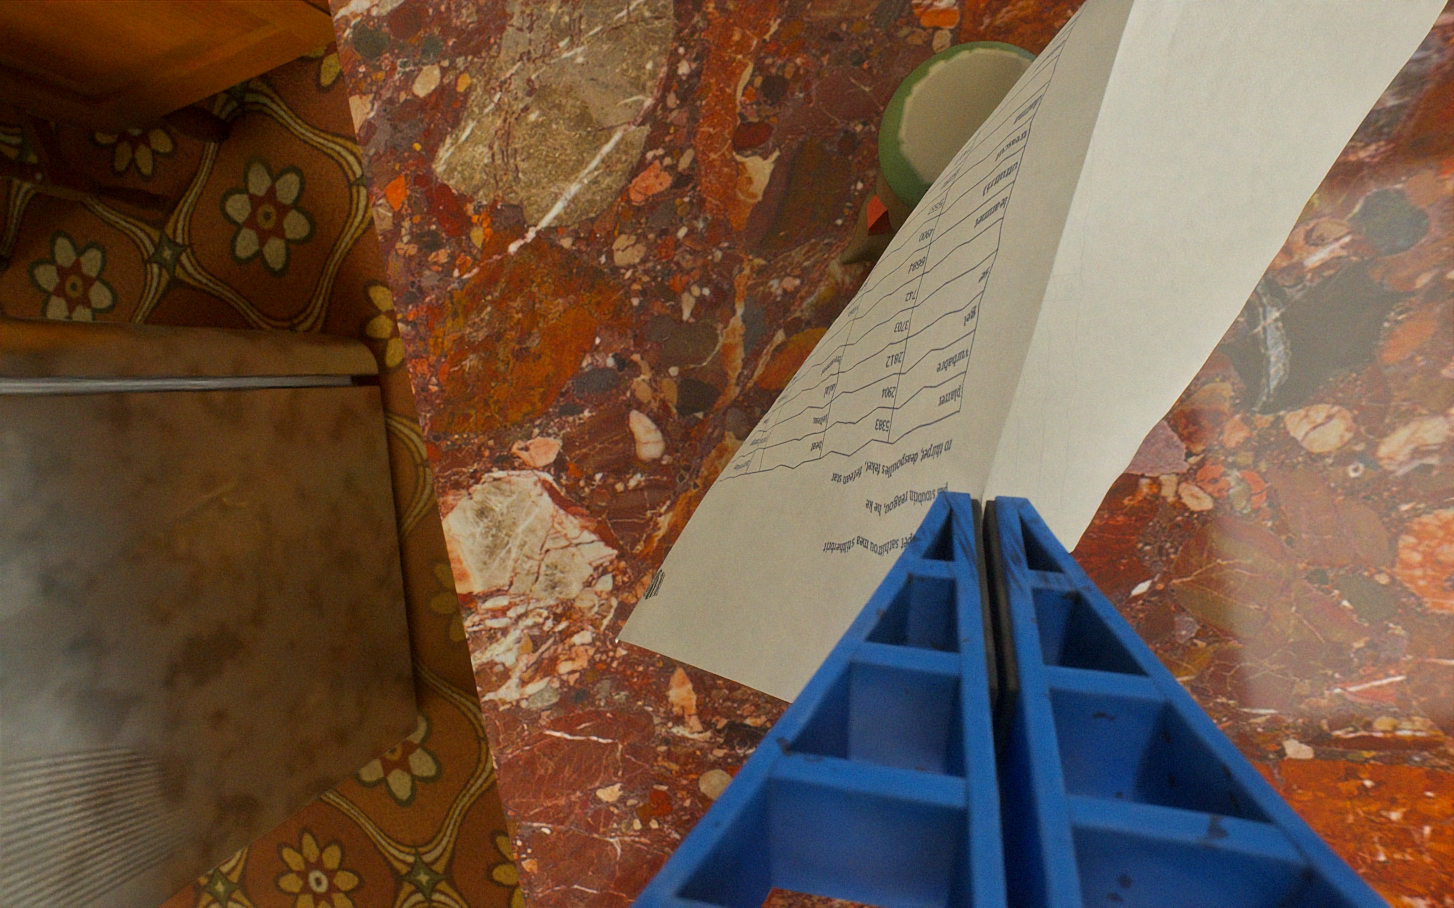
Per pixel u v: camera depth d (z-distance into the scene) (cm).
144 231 142.2
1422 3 21.7
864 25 28.2
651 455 31.8
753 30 29.2
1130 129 21.0
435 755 134.7
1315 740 26.2
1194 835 6.5
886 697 8.5
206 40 102.1
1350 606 25.6
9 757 76.4
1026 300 12.0
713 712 32.1
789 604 18.3
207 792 93.7
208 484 96.5
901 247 18.5
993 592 9.5
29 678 77.6
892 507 15.1
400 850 138.6
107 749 83.5
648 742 33.0
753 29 29.2
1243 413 26.0
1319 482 25.5
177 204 139.6
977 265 14.4
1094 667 8.9
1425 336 24.5
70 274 147.9
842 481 17.4
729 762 32.1
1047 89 14.6
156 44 100.6
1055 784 7.0
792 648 17.7
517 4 31.7
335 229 130.9
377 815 139.3
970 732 7.5
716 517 23.5
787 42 28.9
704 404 31.0
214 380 100.2
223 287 138.4
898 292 17.6
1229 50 20.3
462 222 33.3
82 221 145.9
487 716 35.1
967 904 6.3
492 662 34.8
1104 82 12.5
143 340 91.0
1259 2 19.9
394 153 33.9
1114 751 8.3
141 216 142.1
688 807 32.8
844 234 29.0
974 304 13.9
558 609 33.6
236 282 137.5
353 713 116.8
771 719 31.4
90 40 98.4
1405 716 25.5
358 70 34.0
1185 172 21.6
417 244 33.9
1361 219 24.6
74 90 108.9
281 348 109.5
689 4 29.8
